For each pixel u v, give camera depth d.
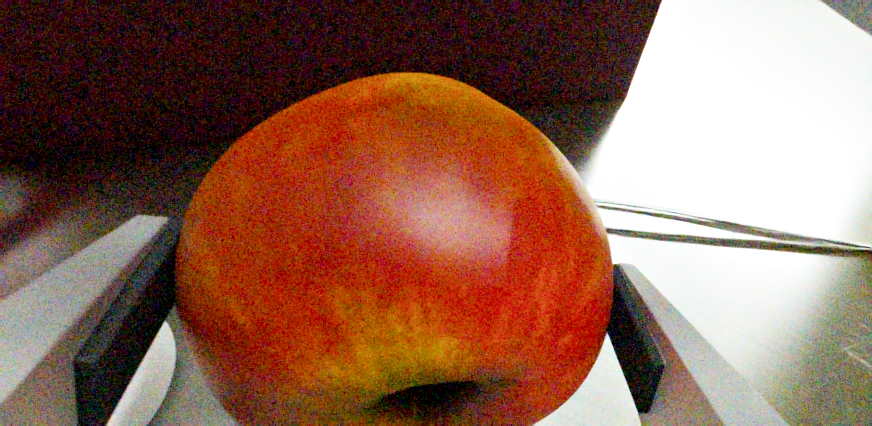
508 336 0.085
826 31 0.348
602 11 0.216
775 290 0.313
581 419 0.272
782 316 0.312
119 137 0.219
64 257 0.219
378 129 0.084
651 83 0.307
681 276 0.297
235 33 0.178
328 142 0.081
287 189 0.077
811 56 0.342
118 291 0.073
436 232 0.079
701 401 0.087
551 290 0.089
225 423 0.228
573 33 0.226
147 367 0.202
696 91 0.314
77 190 0.223
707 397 0.086
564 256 0.092
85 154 0.225
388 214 0.078
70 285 0.068
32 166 0.220
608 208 0.290
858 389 0.321
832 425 0.313
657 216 0.297
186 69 0.189
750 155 0.320
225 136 0.238
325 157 0.080
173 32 0.171
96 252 0.075
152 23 0.165
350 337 0.076
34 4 0.148
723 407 0.085
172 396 0.224
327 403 0.080
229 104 0.215
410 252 0.078
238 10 0.168
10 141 0.204
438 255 0.079
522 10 0.203
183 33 0.172
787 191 0.324
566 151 0.287
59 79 0.178
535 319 0.088
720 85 0.320
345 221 0.076
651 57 0.309
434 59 0.220
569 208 0.095
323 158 0.080
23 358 0.057
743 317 0.305
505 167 0.088
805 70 0.339
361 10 0.182
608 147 0.294
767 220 0.318
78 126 0.205
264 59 0.194
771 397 0.304
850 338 0.324
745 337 0.304
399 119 0.086
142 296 0.075
